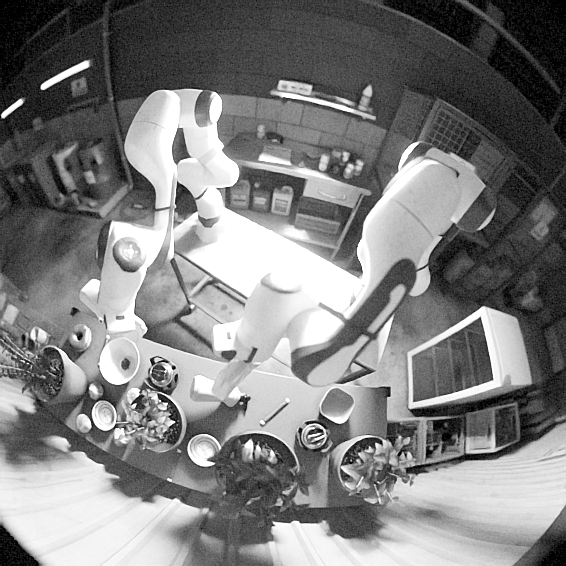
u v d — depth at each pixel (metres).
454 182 0.246
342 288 0.969
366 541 0.274
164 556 0.130
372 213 0.326
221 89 1.370
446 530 0.216
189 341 1.436
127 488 0.320
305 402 0.611
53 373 0.366
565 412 0.964
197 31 0.911
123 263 0.304
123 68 1.055
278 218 2.008
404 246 0.277
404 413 1.365
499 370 0.747
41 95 0.884
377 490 0.313
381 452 0.361
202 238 0.976
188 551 0.167
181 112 0.403
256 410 0.574
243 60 1.161
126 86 1.222
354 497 0.441
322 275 0.991
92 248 1.686
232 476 0.289
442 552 0.135
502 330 0.904
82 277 1.492
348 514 0.459
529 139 0.997
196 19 0.815
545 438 0.570
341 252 2.211
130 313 0.391
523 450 0.592
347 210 2.260
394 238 0.281
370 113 1.321
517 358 0.805
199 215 0.884
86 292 0.369
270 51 1.095
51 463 0.192
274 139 1.604
